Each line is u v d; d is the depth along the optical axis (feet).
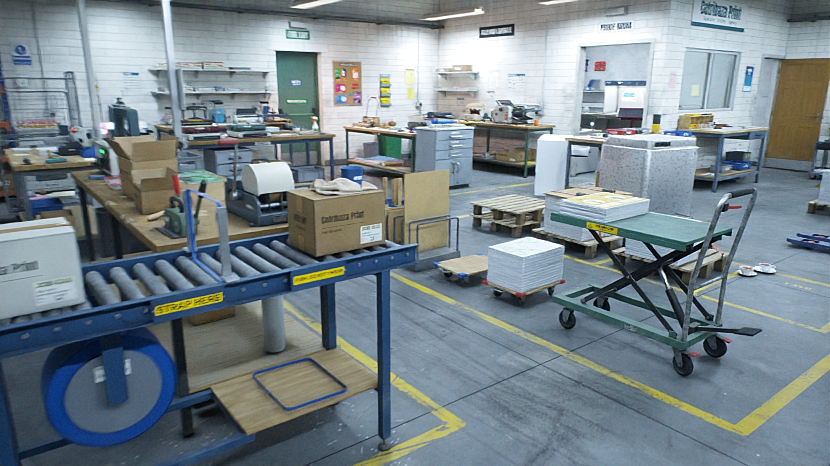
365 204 7.260
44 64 25.370
